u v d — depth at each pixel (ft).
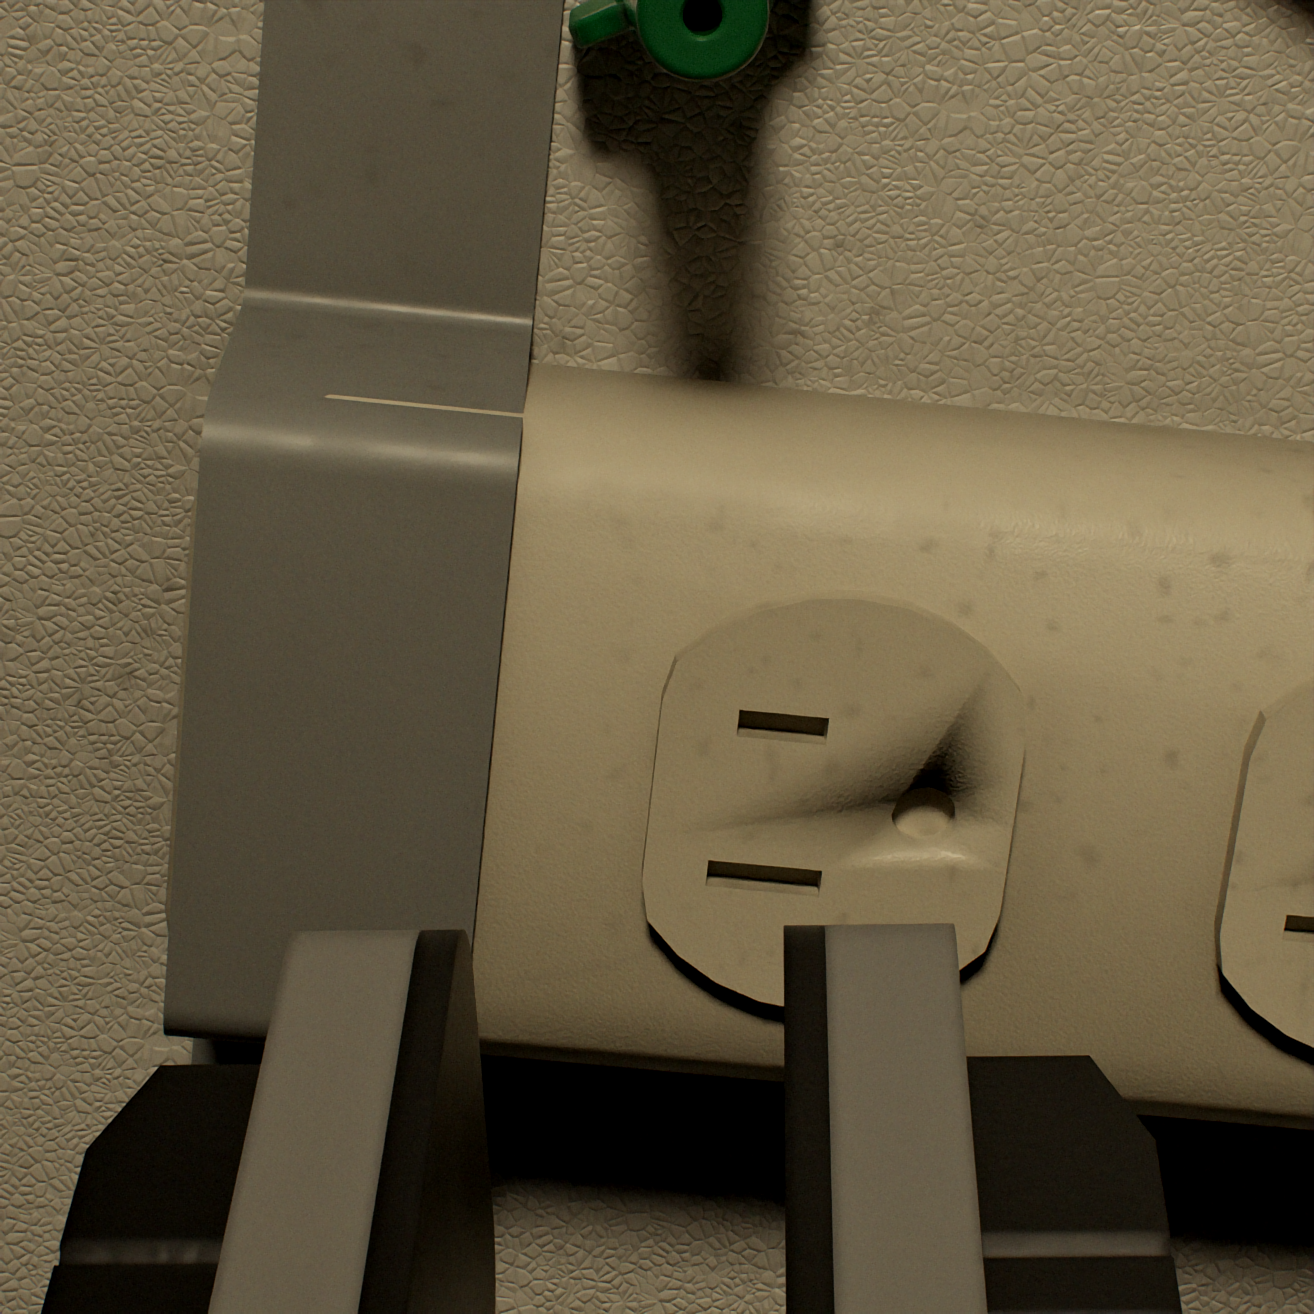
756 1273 0.976
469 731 0.825
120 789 0.926
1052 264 0.884
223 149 0.871
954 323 0.888
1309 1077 0.862
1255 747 0.825
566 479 0.811
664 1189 0.967
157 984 0.945
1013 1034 0.857
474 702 0.823
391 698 0.822
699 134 0.871
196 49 0.862
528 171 0.871
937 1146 0.371
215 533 0.808
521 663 0.823
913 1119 0.375
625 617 0.820
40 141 0.869
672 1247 0.973
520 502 0.810
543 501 0.810
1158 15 0.864
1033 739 0.832
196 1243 0.381
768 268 0.883
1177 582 0.819
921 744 0.823
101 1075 0.953
